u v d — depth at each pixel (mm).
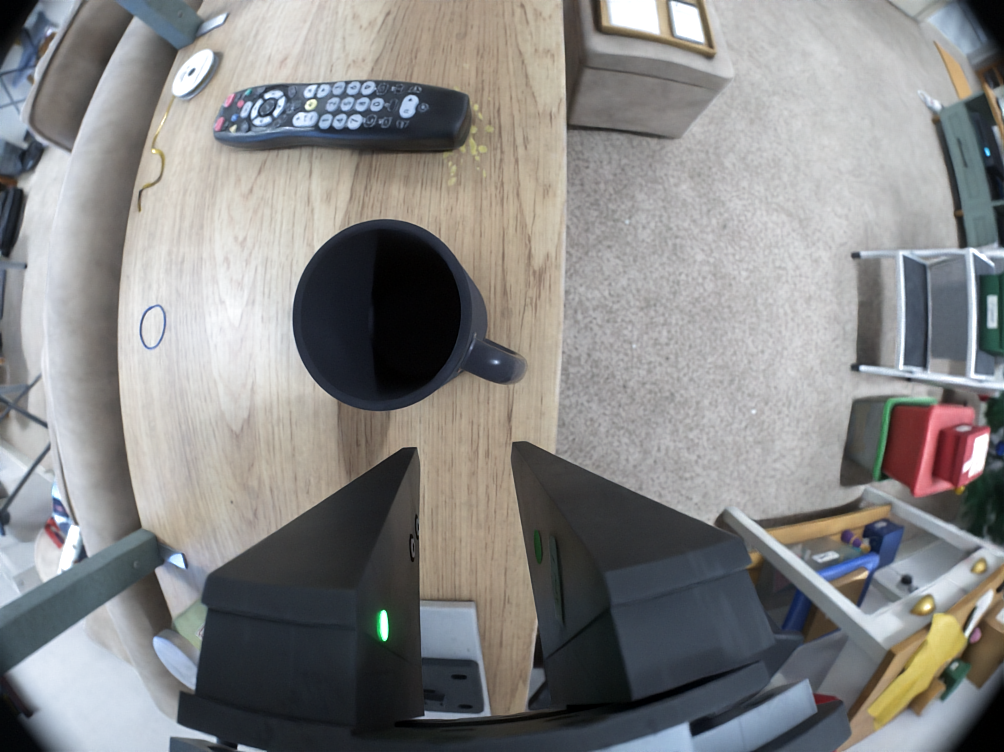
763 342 969
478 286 247
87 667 368
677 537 54
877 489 988
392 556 70
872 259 922
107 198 234
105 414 263
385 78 236
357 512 71
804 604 636
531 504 101
